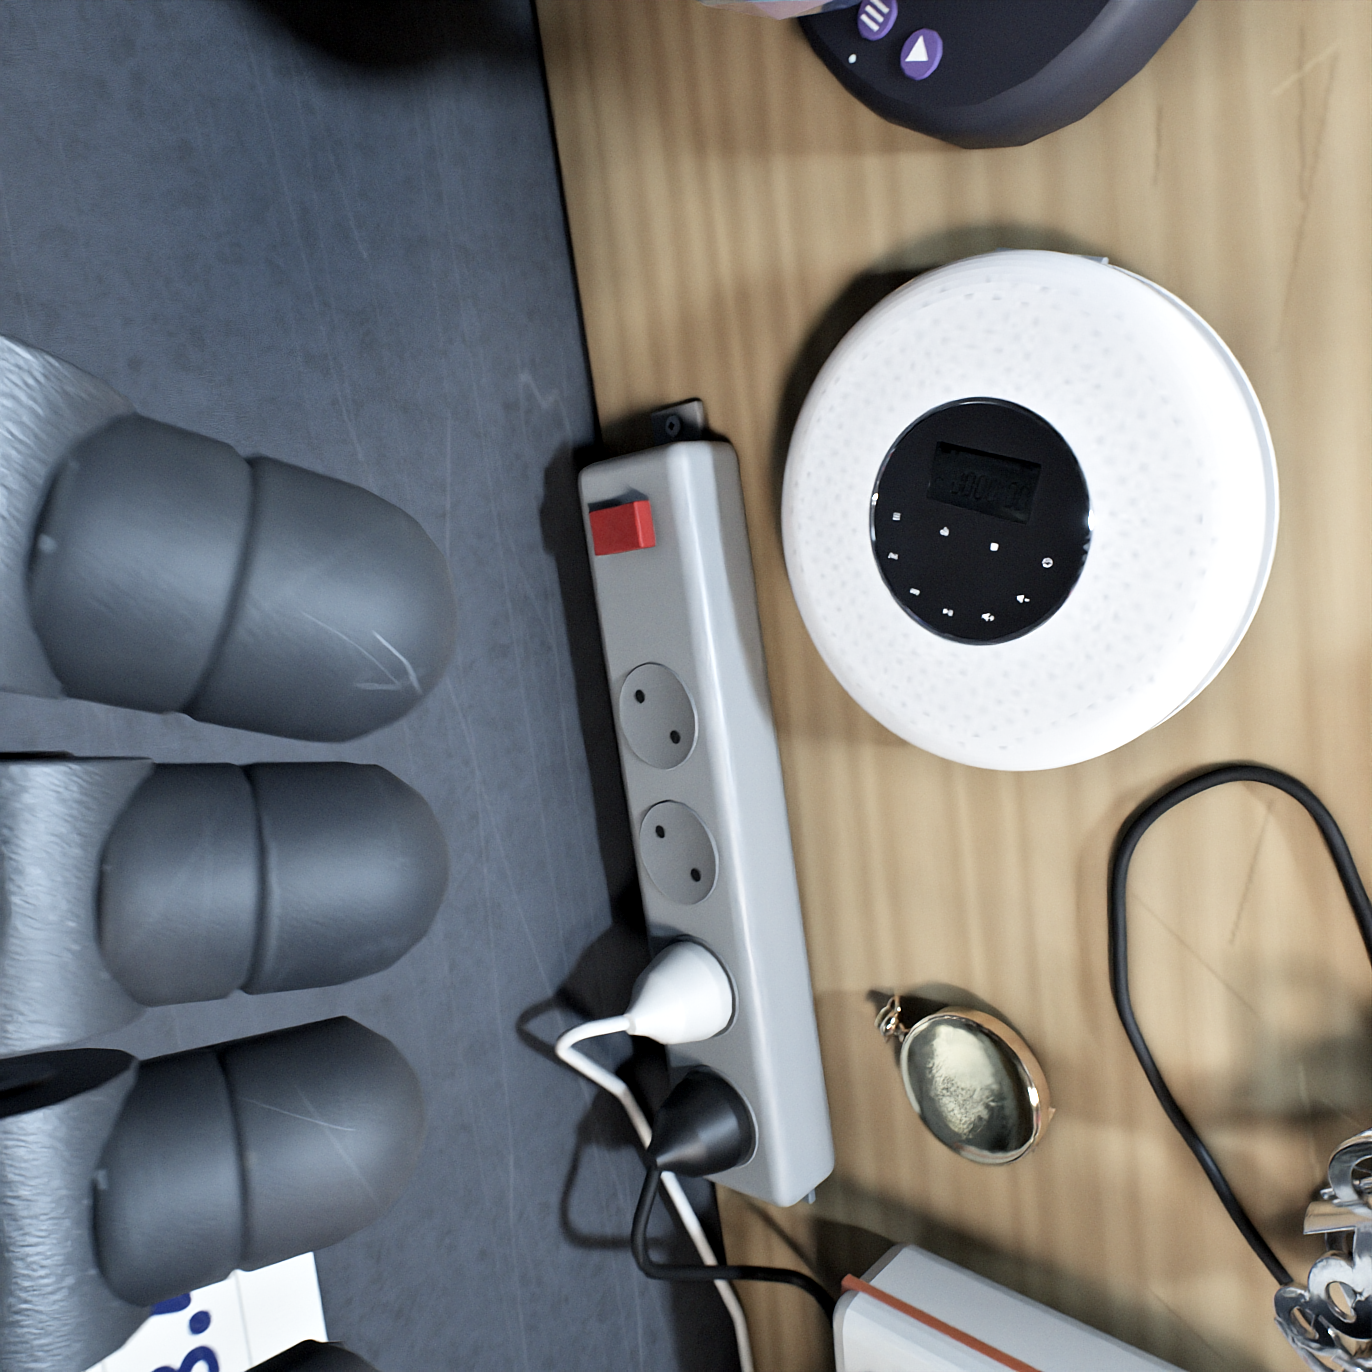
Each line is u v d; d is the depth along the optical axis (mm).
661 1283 449
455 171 395
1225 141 268
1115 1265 342
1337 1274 253
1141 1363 326
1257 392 273
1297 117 257
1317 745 277
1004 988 352
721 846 380
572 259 434
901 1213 398
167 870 80
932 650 316
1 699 287
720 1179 411
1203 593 264
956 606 309
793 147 352
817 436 331
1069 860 329
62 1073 92
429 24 390
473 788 392
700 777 381
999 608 300
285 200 349
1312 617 273
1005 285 284
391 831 90
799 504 340
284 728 69
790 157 353
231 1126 92
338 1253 349
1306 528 271
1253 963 298
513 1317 396
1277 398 270
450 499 389
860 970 391
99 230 309
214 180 332
